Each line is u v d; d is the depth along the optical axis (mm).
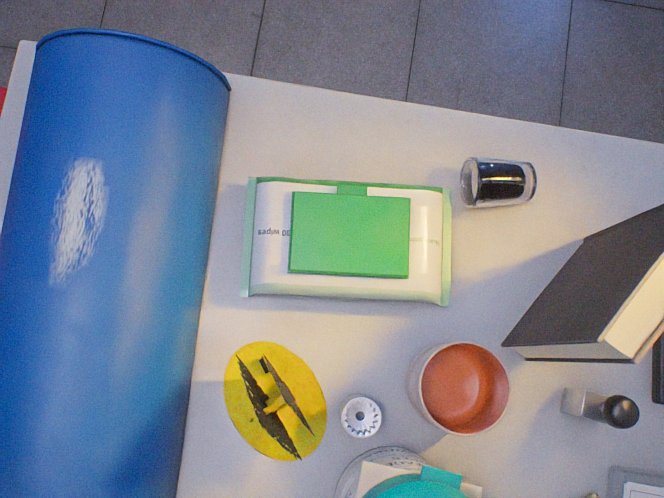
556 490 613
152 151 560
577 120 1636
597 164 668
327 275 587
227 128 657
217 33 1632
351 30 1649
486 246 649
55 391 511
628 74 1662
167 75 574
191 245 590
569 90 1648
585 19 1683
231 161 652
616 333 425
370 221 587
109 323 530
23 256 537
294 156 655
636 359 419
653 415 628
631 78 1661
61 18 1620
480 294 641
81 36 564
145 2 1637
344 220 586
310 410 614
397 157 660
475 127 669
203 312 626
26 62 659
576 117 1637
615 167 668
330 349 625
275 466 605
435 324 634
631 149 672
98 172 542
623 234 546
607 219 659
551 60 1660
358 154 659
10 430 508
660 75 1666
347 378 621
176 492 598
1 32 1607
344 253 581
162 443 559
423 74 1638
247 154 654
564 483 614
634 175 668
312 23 1648
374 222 587
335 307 632
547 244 652
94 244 533
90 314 525
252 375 590
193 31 1630
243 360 619
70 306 523
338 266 579
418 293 593
